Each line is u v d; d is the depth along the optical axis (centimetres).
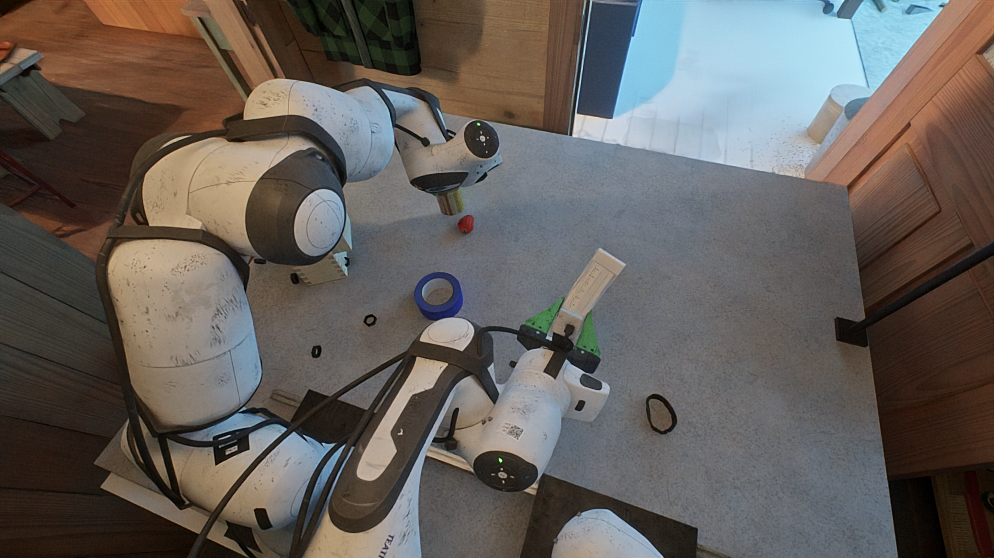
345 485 34.1
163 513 79.8
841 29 289.2
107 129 265.0
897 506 137.1
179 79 292.2
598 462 81.0
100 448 107.6
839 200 113.4
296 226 36.4
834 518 74.4
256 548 73.5
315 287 105.7
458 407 46.6
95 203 229.6
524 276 104.7
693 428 83.6
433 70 154.7
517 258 107.8
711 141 234.4
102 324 109.1
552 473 80.3
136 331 34.3
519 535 75.1
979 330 83.7
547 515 74.3
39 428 94.0
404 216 117.3
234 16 141.2
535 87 147.8
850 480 77.4
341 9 133.0
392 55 143.1
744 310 97.0
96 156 251.1
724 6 312.7
